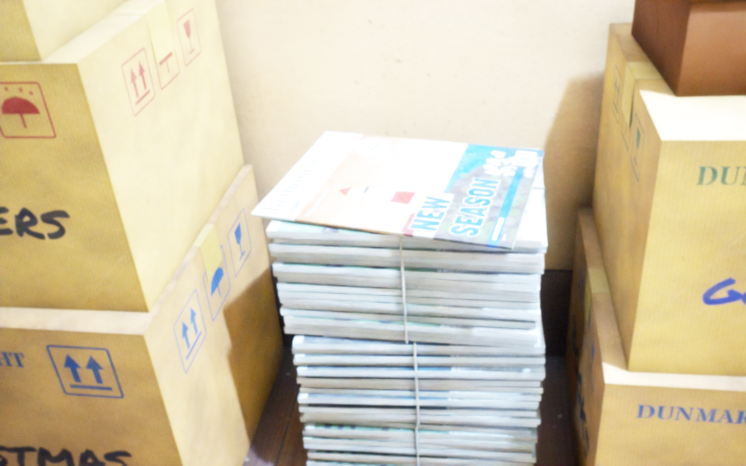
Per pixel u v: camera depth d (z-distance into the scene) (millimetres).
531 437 870
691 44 630
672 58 664
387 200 789
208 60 873
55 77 608
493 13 885
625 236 742
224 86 925
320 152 901
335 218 765
